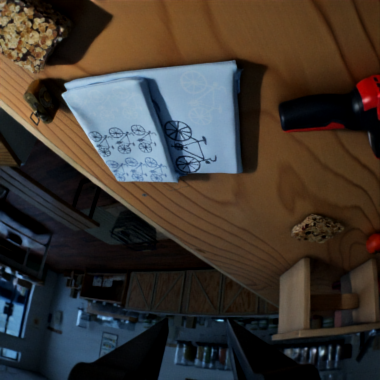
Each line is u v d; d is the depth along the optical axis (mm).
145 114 301
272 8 191
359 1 159
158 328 126
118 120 317
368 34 184
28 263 5723
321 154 338
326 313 1671
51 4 201
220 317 3683
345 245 584
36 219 3535
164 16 213
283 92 268
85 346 5130
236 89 266
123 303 4657
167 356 4154
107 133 336
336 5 171
